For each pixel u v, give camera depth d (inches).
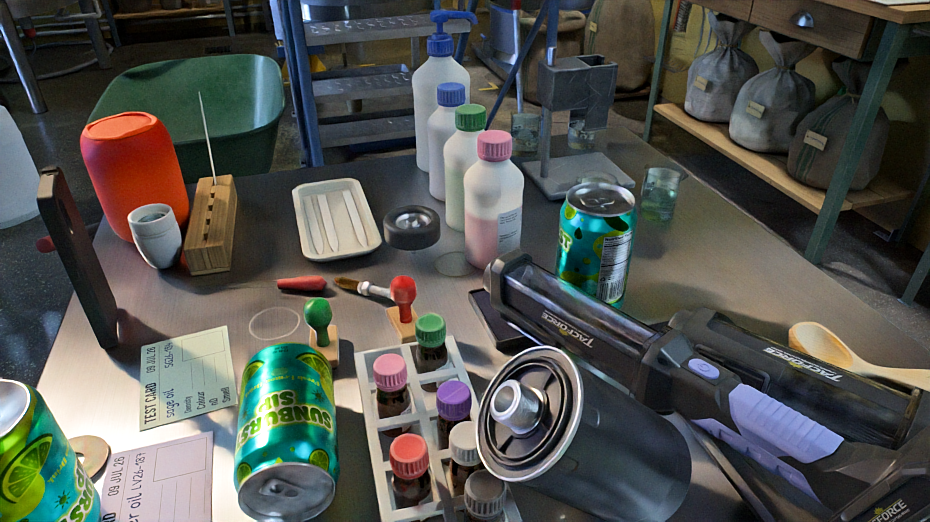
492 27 152.86
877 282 80.03
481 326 22.24
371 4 100.34
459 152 25.57
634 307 23.03
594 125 29.37
